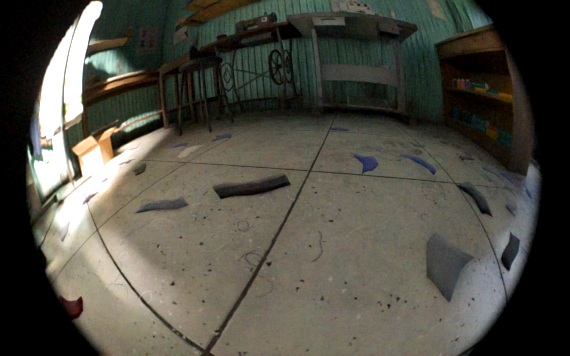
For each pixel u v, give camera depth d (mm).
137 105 1729
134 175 500
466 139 707
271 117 1233
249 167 464
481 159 397
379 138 640
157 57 1764
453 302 73
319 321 122
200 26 1498
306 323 122
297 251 214
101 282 103
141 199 343
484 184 243
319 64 1139
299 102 1653
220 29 1488
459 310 56
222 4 1111
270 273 185
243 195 340
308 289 161
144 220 269
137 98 1693
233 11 1326
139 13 908
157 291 139
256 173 428
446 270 119
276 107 1755
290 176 401
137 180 454
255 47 1518
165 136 1193
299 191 343
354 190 328
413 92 1207
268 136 738
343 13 715
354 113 1287
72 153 742
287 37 1311
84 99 588
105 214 271
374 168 399
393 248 189
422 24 767
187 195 354
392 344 72
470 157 417
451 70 827
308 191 341
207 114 951
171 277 165
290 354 90
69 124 398
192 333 100
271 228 257
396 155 473
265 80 1661
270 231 251
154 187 399
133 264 166
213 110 1987
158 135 1361
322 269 184
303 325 120
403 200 277
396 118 1154
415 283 129
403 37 810
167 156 653
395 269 159
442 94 1022
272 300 151
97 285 91
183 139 926
